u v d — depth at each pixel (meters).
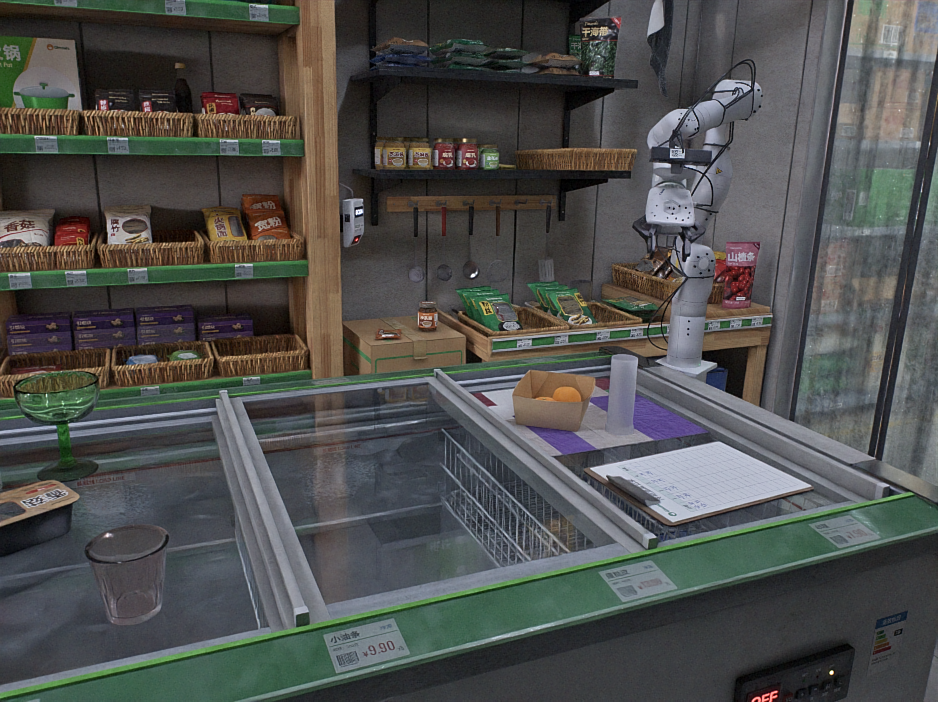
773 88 3.137
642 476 1.300
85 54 2.606
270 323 3.084
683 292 2.032
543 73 2.981
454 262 3.327
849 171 3.659
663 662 0.999
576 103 3.270
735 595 0.975
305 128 2.478
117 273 2.396
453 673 0.831
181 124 2.372
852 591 1.117
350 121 3.004
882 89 3.549
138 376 2.515
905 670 1.222
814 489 1.306
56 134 2.255
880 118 3.593
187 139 2.377
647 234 1.648
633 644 0.969
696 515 1.169
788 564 1.010
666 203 1.666
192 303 2.947
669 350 2.108
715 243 3.533
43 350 2.620
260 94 2.674
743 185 3.339
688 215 1.651
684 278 2.020
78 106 2.478
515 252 3.430
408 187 3.163
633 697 0.994
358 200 2.654
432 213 3.232
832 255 3.678
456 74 2.724
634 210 3.617
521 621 0.875
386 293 3.242
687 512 1.177
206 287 2.952
